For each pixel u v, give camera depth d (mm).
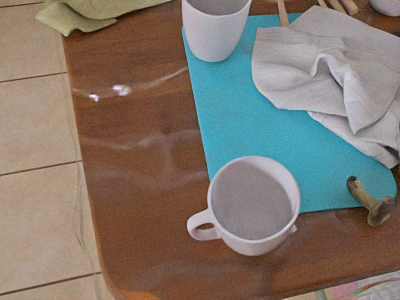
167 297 524
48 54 1706
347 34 726
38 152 1499
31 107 1585
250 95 671
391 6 750
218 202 530
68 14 707
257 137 636
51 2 727
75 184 1451
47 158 1490
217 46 658
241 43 721
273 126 647
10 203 1406
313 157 625
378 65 689
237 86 678
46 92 1620
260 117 653
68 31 691
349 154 631
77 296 1281
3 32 1746
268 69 682
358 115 633
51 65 1681
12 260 1320
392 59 715
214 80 681
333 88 667
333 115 652
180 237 559
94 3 731
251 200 567
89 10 726
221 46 660
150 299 522
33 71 1663
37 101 1599
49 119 1565
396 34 751
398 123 634
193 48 679
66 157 1496
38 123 1554
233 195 552
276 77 678
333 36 727
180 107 656
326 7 759
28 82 1637
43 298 1273
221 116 650
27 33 1751
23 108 1581
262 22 747
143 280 531
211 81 680
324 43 716
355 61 679
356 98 637
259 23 746
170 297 524
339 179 611
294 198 501
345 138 633
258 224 560
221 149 623
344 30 727
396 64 710
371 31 727
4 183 1437
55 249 1343
